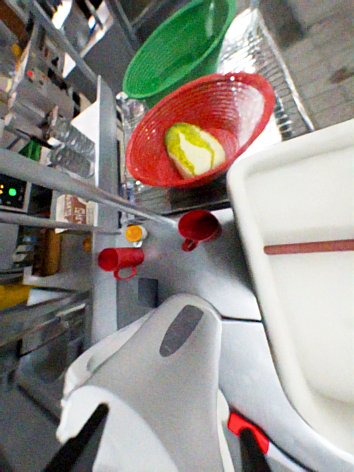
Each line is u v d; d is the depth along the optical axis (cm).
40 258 54.3
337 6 101.7
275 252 10.5
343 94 91.4
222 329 27.1
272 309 9.9
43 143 75.4
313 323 10.4
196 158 34.7
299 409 8.5
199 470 8.2
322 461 19.1
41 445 38.3
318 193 11.5
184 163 36.4
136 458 8.8
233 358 25.5
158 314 22.9
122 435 9.5
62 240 59.4
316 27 105.6
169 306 25.2
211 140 34.4
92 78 56.4
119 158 81.2
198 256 31.7
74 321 37.4
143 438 8.8
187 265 32.5
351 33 95.1
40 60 217.4
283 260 11.8
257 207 13.4
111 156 53.8
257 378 23.5
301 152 11.4
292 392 8.8
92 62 102.7
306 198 11.8
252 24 41.6
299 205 12.0
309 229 11.4
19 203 154.2
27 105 198.6
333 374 9.5
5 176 148.3
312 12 108.8
